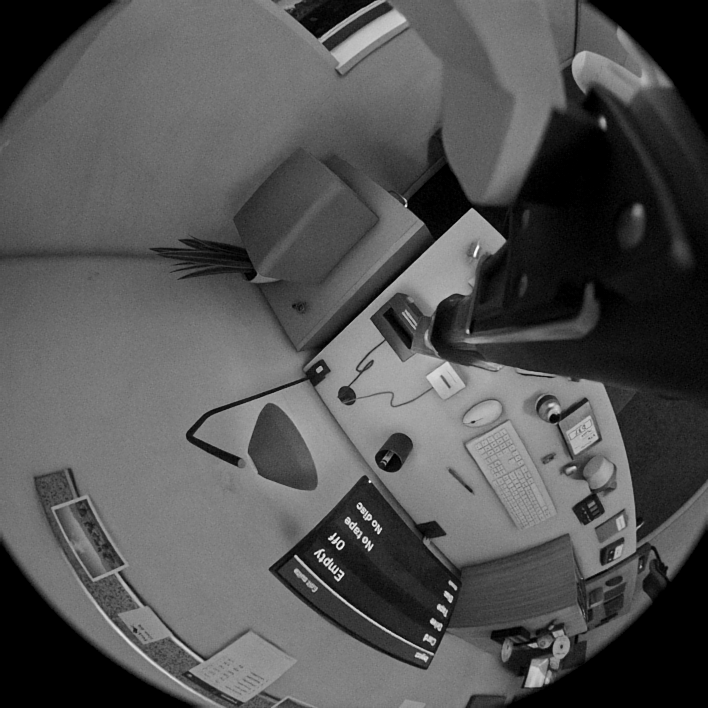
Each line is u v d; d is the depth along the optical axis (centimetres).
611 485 23.3
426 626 20.1
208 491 35.3
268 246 51.8
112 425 27.9
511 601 22.7
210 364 57.1
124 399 33.3
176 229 60.0
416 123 74.3
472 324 6.6
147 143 30.4
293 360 82.5
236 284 86.3
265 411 22.9
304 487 20.1
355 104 55.5
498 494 46.3
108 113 14.9
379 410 66.3
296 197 47.9
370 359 66.5
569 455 37.1
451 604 27.4
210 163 49.4
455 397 54.6
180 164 43.0
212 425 46.7
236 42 19.6
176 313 57.6
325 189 44.4
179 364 49.7
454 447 55.1
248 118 43.6
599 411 33.0
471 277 50.3
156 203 47.2
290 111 48.4
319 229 52.2
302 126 55.6
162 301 55.6
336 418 75.0
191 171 47.3
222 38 16.5
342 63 37.7
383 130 72.0
